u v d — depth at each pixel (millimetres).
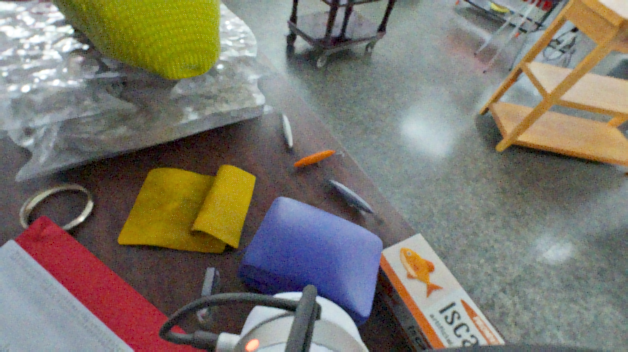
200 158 406
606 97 1731
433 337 262
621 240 1628
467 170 1815
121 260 303
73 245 300
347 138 1842
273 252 245
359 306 235
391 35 2959
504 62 2941
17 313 259
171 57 282
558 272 1432
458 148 1942
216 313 281
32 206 325
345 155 453
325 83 2211
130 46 270
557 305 1318
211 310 251
